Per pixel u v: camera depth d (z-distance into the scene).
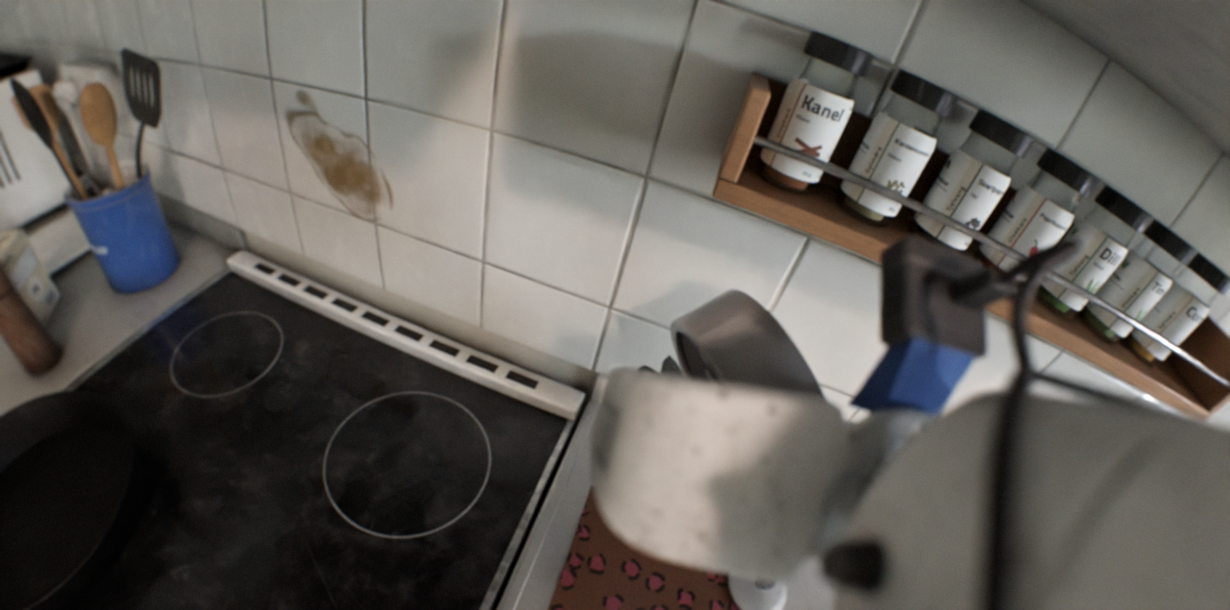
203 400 0.415
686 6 0.284
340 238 0.521
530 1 0.307
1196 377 0.258
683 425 0.116
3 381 0.321
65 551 0.247
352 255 0.533
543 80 0.344
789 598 0.416
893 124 0.242
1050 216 0.233
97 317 0.437
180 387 0.415
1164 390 0.245
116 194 0.405
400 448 0.450
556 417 0.531
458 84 0.363
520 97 0.358
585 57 0.325
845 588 0.073
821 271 0.379
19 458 0.276
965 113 0.268
